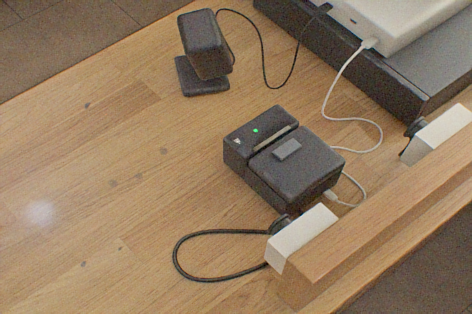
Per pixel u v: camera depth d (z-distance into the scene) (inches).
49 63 87.15
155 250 37.15
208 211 38.50
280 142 36.66
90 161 39.95
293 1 41.91
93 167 39.74
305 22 42.48
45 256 36.75
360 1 38.97
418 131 35.01
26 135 40.74
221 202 38.83
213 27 38.18
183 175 39.67
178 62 43.01
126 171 39.68
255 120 37.53
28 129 40.97
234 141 36.57
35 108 41.78
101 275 36.29
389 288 72.81
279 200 36.53
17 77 85.81
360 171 40.23
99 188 39.03
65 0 92.94
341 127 41.83
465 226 77.00
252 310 35.57
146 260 36.83
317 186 36.59
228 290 36.10
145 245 37.28
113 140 40.77
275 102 42.65
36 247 37.00
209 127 41.49
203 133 41.25
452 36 40.81
